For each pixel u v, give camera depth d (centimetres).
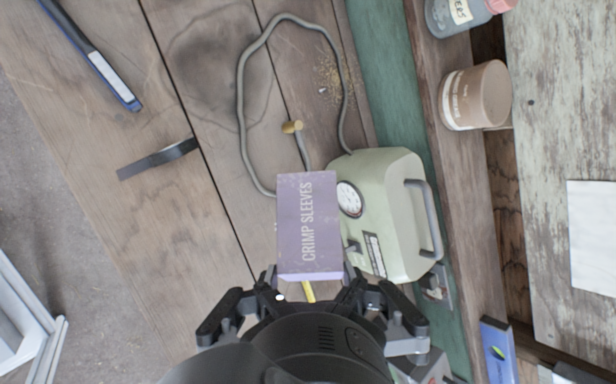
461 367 69.1
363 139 59.2
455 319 64.3
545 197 51.5
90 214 35.5
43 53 32.1
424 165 54.5
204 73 41.5
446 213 53.5
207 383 7.3
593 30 39.0
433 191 55.2
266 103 47.0
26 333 89.9
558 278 55.2
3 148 94.9
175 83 39.6
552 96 45.1
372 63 54.4
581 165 45.7
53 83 32.7
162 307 40.7
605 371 60.8
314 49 51.2
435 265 61.5
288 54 48.5
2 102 94.0
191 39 40.2
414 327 16.5
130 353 119.6
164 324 41.0
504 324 58.4
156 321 40.4
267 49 46.8
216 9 41.7
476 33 59.2
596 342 54.5
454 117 46.6
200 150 42.8
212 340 16.9
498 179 67.4
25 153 97.9
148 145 38.3
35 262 101.3
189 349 43.2
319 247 26.5
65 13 31.6
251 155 46.3
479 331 61.8
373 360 12.0
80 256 108.1
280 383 8.1
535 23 43.3
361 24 52.9
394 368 53.6
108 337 114.9
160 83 38.5
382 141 60.2
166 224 40.2
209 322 17.9
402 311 17.9
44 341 90.9
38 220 101.0
